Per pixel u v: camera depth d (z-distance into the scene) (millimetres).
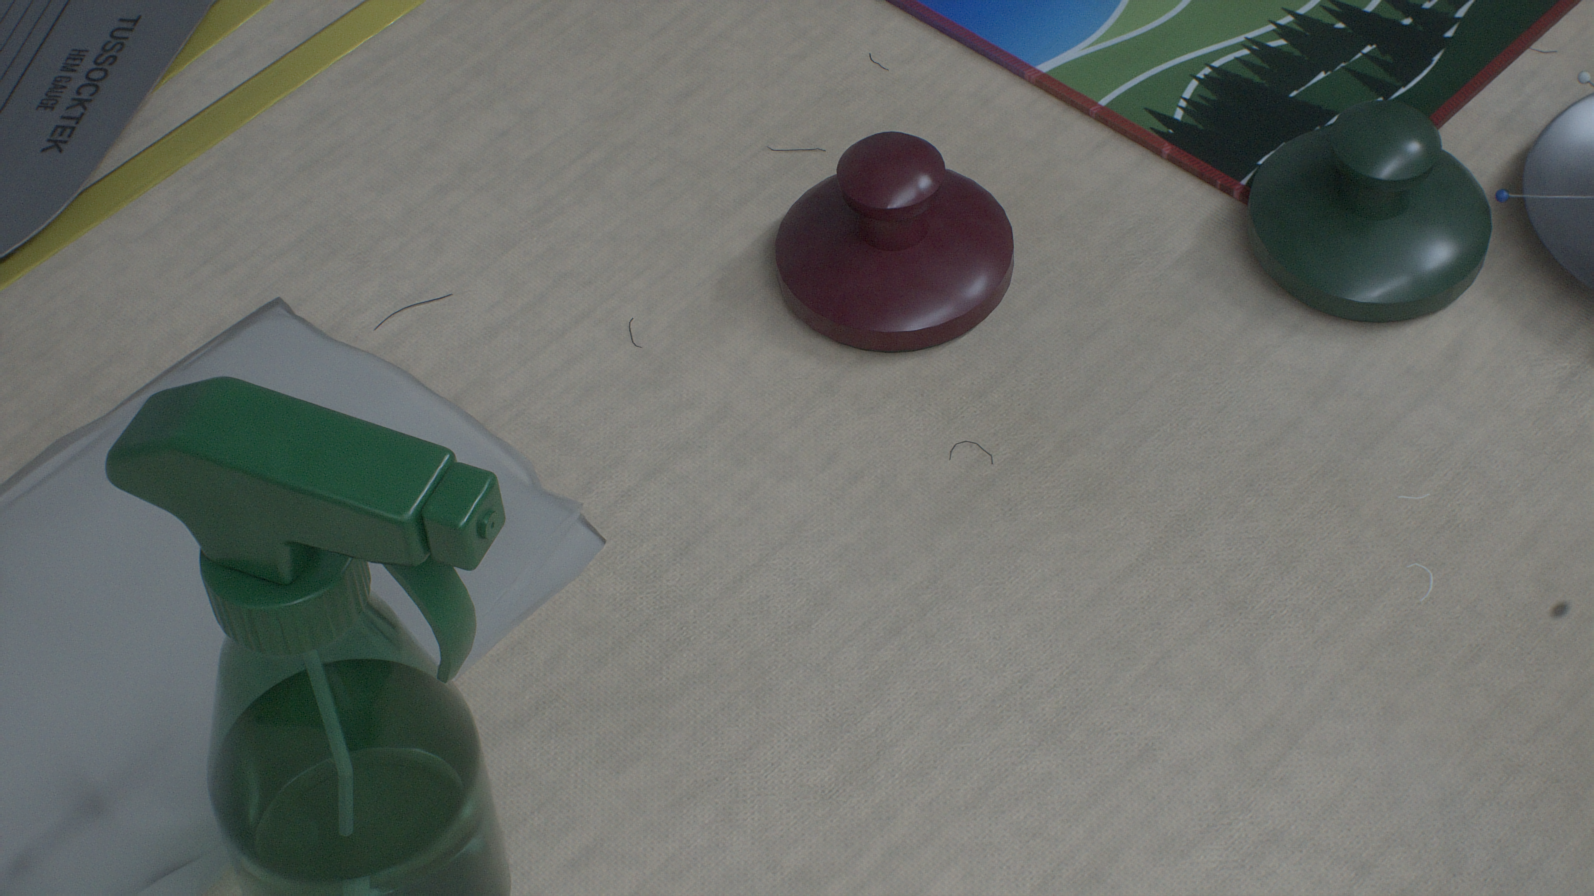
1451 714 751
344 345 862
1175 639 773
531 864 738
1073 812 739
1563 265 828
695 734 762
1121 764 747
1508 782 737
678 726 764
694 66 935
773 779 751
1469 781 738
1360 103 835
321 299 876
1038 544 797
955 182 867
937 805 742
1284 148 866
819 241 853
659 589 794
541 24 954
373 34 955
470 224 893
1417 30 920
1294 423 820
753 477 819
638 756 758
